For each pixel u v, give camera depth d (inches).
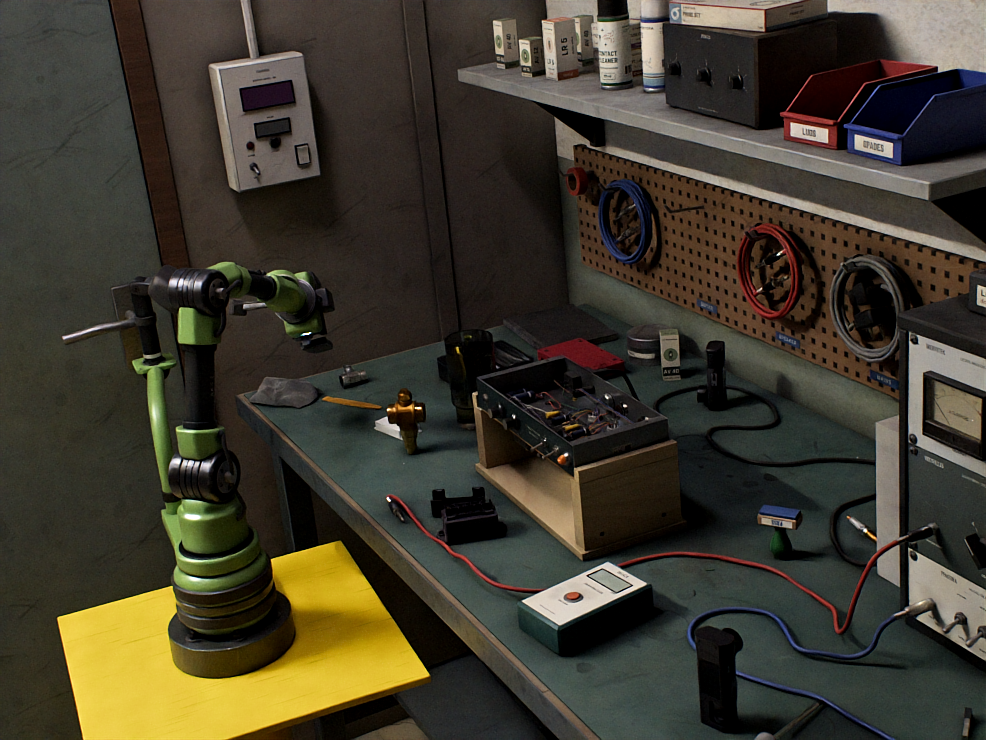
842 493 81.25
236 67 98.46
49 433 102.18
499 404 82.66
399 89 106.87
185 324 78.18
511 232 114.62
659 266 103.35
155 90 98.45
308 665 81.49
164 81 99.02
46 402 101.46
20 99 95.12
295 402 100.60
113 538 106.56
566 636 68.31
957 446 61.39
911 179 65.75
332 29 103.30
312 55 103.16
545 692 66.12
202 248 103.48
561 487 84.08
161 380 90.19
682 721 63.10
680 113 83.61
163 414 87.21
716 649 60.73
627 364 102.36
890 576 68.72
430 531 81.56
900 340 63.34
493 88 100.53
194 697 79.78
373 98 106.14
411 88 107.28
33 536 103.82
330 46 103.58
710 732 62.23
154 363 92.32
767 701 63.92
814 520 78.64
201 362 78.66
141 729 77.56
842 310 84.63
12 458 101.53
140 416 104.80
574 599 70.02
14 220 97.05
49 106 96.02
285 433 96.72
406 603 120.11
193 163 101.47
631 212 104.99
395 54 105.97
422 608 120.99
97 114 97.51
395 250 110.42
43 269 98.78
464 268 113.60
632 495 77.01
